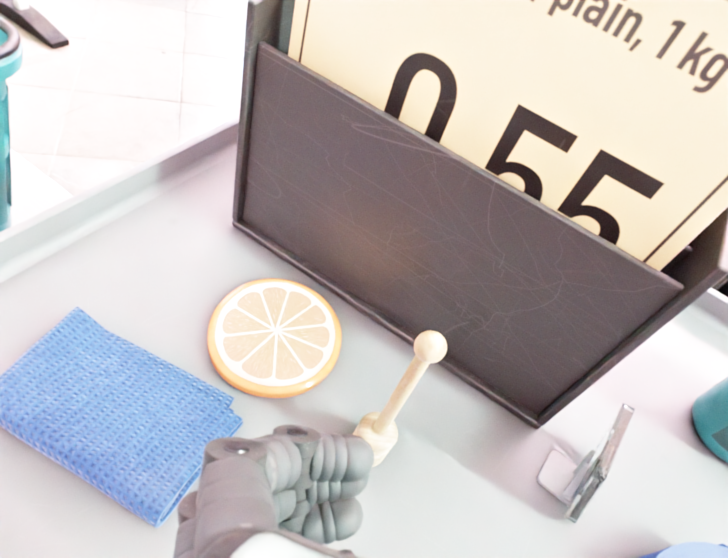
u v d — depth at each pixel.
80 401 0.245
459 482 0.279
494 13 0.207
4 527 0.218
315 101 0.260
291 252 0.343
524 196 0.231
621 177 0.218
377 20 0.234
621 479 0.304
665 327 0.396
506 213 0.240
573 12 0.193
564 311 0.255
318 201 0.301
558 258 0.239
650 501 0.300
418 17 0.224
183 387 0.260
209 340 0.287
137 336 0.286
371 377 0.306
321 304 0.321
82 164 1.521
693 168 0.202
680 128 0.196
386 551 0.248
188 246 0.333
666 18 0.179
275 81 0.266
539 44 0.205
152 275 0.313
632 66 0.193
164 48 1.994
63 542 0.219
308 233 0.322
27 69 1.724
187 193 0.362
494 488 0.281
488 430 0.303
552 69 0.208
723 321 0.408
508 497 0.280
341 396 0.293
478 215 0.248
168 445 0.242
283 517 0.141
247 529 0.086
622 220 0.229
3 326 0.271
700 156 0.198
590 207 0.233
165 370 0.263
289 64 0.255
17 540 0.216
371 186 0.273
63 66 1.779
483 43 0.216
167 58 1.957
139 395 0.253
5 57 0.415
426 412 0.300
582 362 0.267
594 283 0.237
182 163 0.365
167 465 0.236
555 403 0.291
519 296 0.264
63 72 1.759
